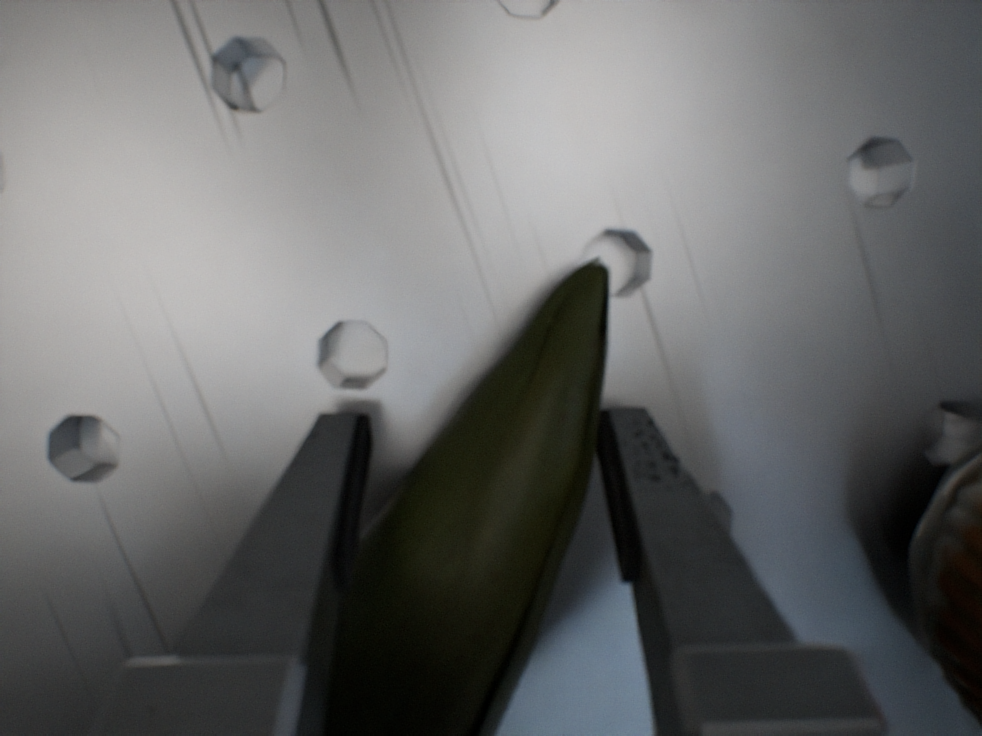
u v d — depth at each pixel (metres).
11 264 0.142
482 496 0.124
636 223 0.147
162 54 0.139
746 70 0.145
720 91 0.145
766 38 0.145
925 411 0.155
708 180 0.147
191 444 0.147
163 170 0.141
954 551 0.132
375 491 0.151
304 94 0.141
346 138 0.143
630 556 0.115
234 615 0.100
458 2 0.141
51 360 0.144
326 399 0.148
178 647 0.096
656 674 0.104
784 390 0.153
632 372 0.151
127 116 0.140
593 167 0.146
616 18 0.143
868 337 0.153
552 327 0.131
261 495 0.149
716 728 0.084
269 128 0.142
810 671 0.089
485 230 0.146
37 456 0.146
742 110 0.146
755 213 0.148
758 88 0.146
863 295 0.152
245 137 0.142
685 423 0.152
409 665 0.120
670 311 0.150
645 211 0.147
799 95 0.146
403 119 0.143
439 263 0.146
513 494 0.124
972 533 0.129
